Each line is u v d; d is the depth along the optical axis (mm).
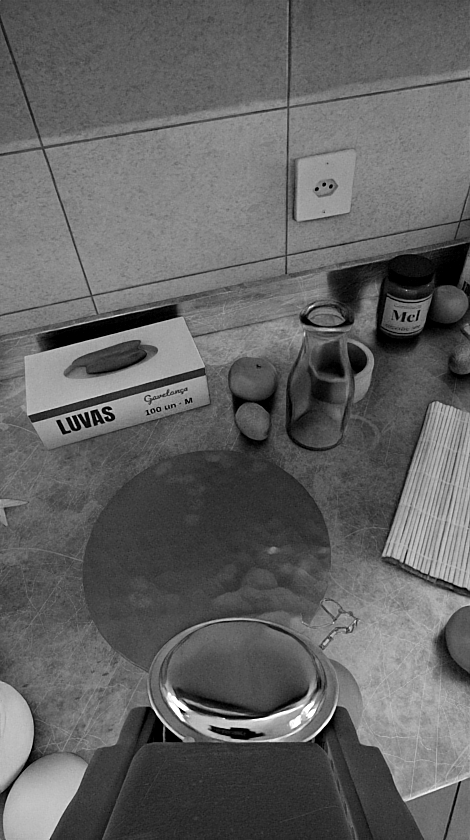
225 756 73
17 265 637
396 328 717
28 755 391
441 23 565
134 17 487
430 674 434
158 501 567
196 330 771
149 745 77
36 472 616
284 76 561
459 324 759
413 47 576
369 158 661
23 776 362
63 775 370
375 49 566
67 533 555
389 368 702
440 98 628
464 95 633
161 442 637
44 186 577
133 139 567
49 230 616
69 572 522
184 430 648
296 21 526
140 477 591
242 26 517
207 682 153
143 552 524
